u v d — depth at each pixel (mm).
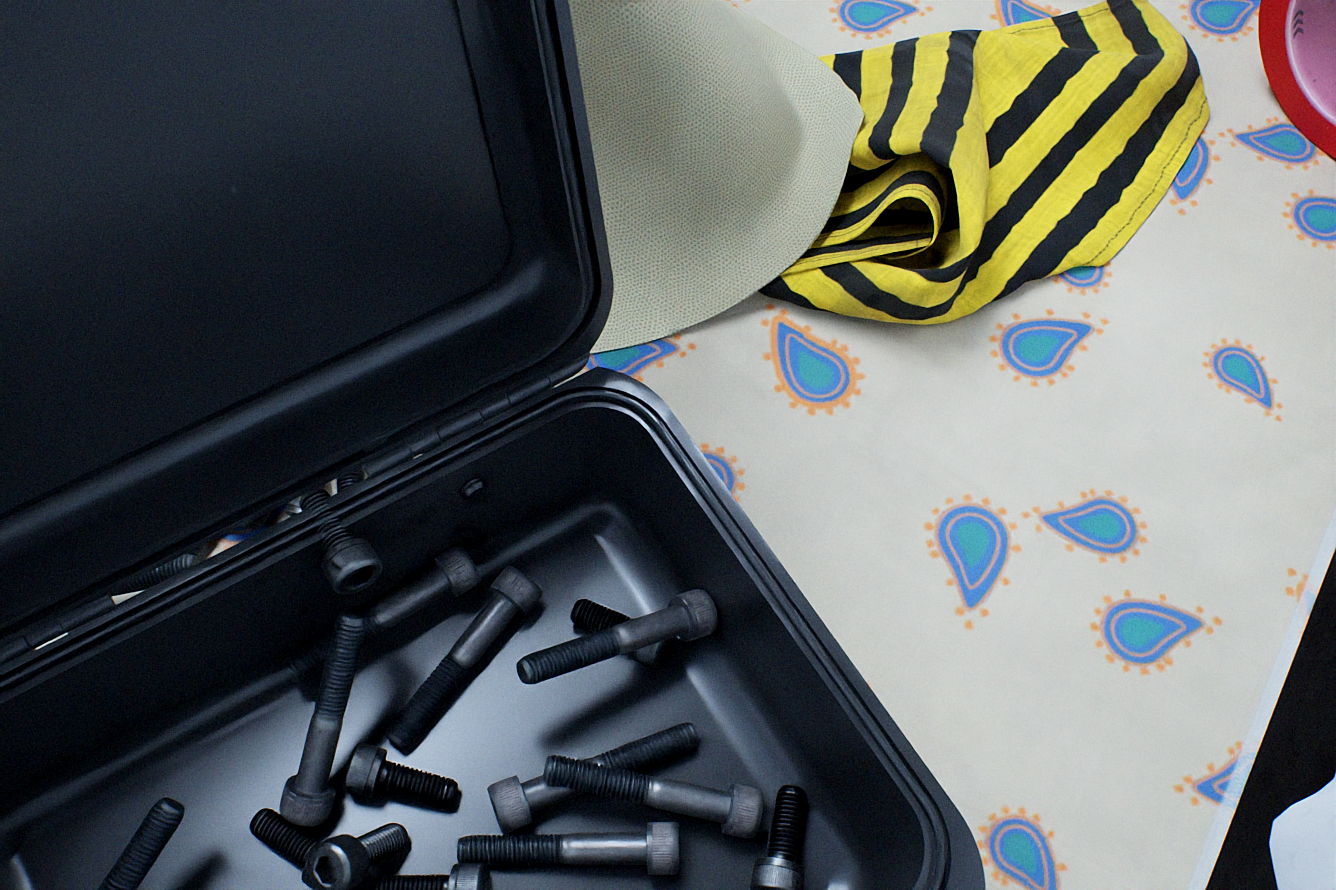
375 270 403
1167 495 504
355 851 396
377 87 364
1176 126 587
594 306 427
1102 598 483
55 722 401
